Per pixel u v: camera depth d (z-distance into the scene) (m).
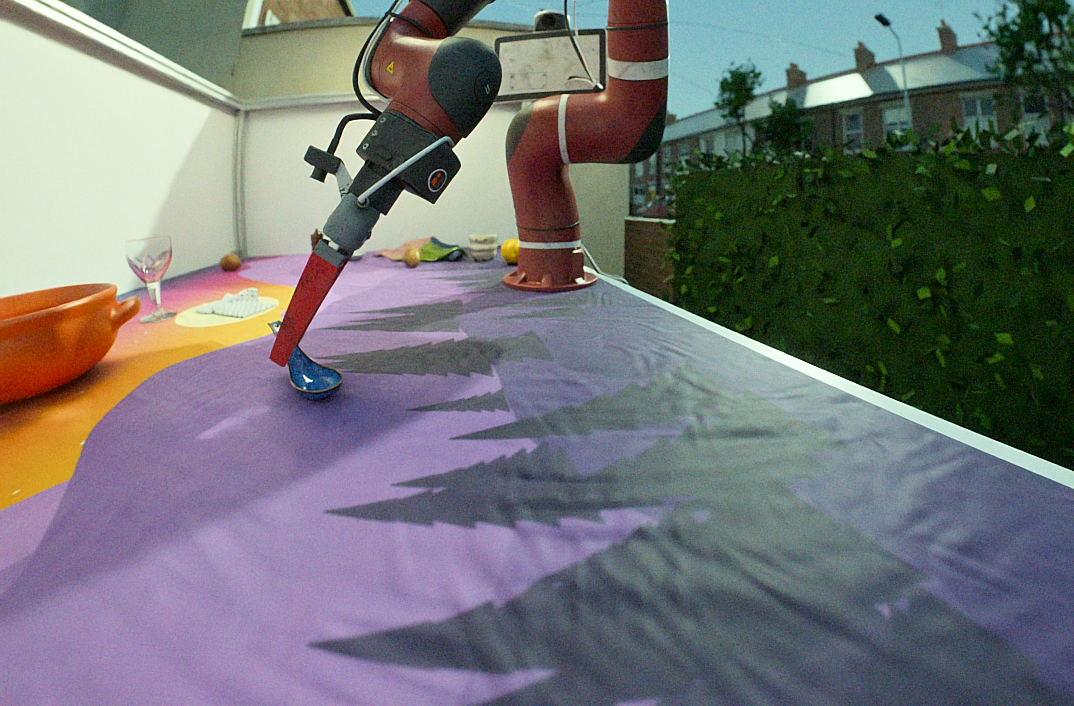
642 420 0.269
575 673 0.079
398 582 0.111
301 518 0.131
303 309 0.262
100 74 0.298
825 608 0.091
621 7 0.481
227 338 0.348
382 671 0.065
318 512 0.140
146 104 0.485
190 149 0.734
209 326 0.375
